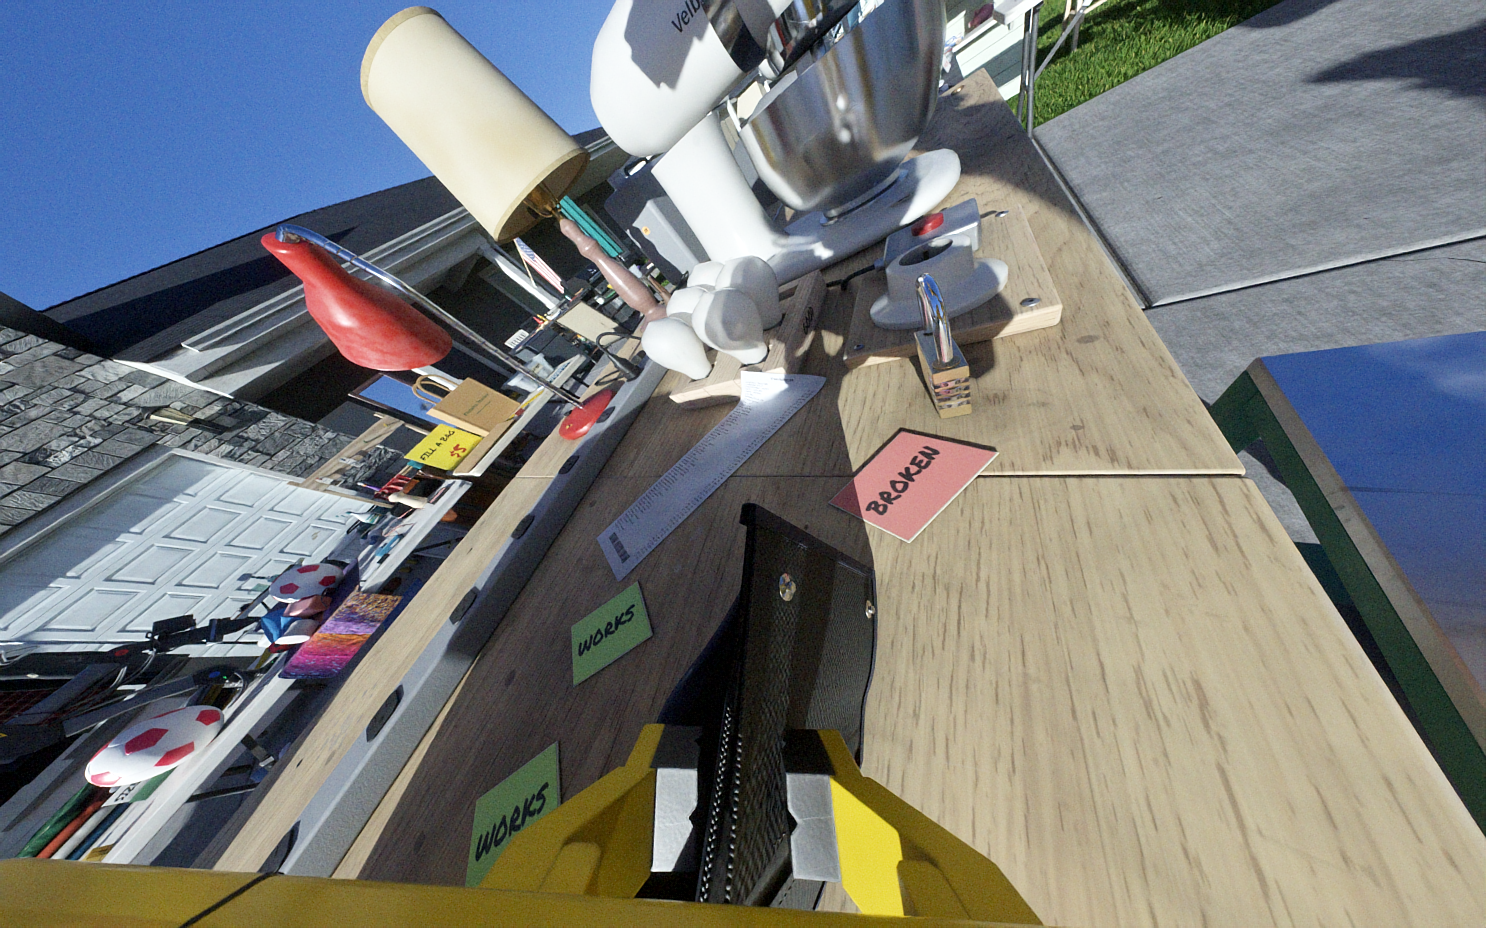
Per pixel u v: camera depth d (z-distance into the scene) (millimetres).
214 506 3855
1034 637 112
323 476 2496
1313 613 87
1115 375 150
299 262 333
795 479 217
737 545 208
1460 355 184
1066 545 122
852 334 260
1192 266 929
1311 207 856
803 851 54
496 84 408
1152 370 143
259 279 4355
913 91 287
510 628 290
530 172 444
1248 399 241
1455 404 174
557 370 1913
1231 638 91
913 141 328
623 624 216
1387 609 159
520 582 319
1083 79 2024
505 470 1664
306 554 4365
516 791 181
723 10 272
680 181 407
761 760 59
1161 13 1998
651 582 230
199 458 3672
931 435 182
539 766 183
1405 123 861
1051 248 223
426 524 1291
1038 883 84
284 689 1005
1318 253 783
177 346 3164
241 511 3995
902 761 110
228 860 301
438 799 210
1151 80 1631
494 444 1516
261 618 1178
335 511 4582
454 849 181
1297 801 73
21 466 2940
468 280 7210
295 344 3949
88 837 954
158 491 3597
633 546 266
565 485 361
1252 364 235
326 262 347
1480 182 704
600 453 398
